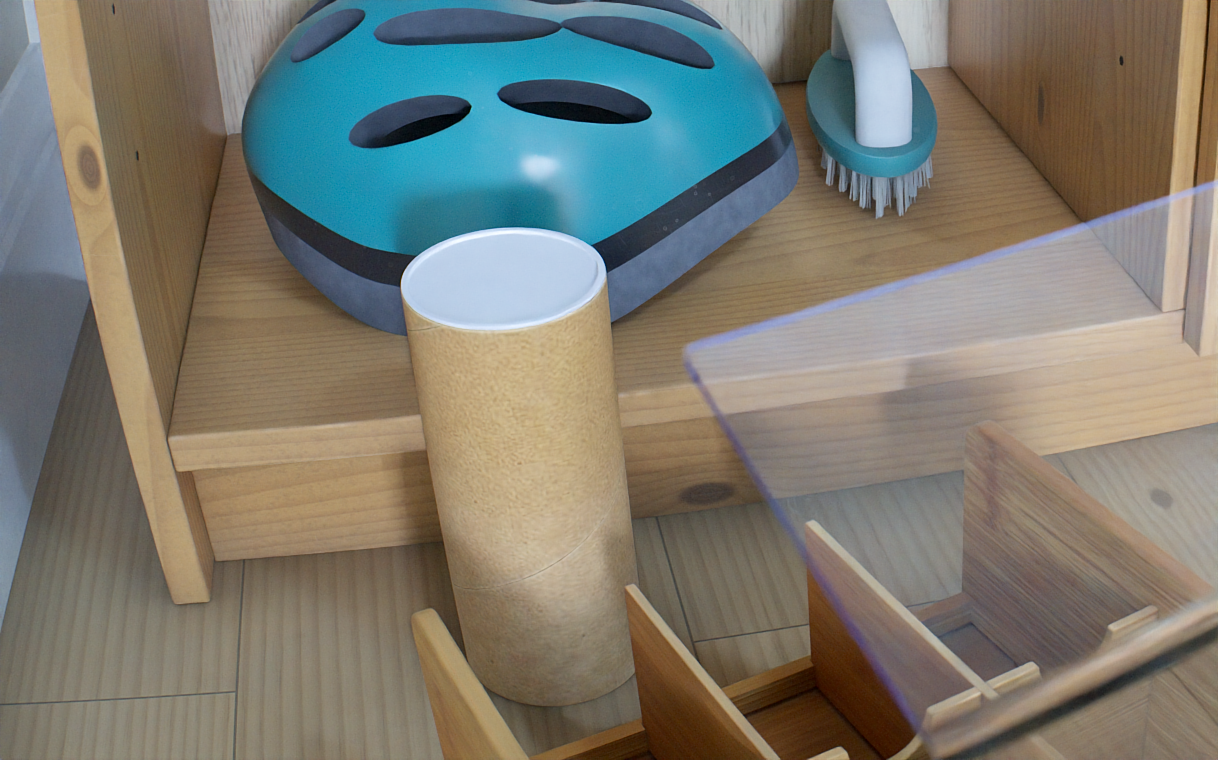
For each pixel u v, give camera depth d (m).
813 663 0.602
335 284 0.694
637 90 0.706
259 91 0.711
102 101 0.564
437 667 0.476
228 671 0.589
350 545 0.674
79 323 0.827
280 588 0.644
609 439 0.582
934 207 0.833
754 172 0.744
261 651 0.604
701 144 0.721
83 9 0.545
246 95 0.878
